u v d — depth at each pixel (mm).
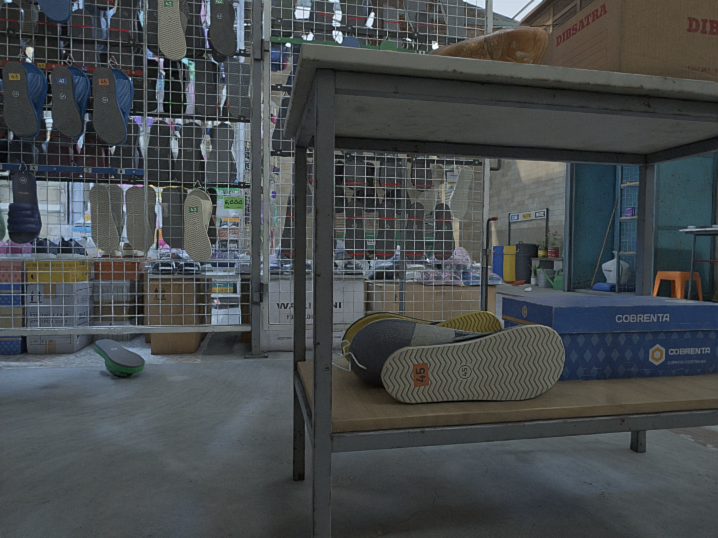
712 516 926
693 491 1023
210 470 1099
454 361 765
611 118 885
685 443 1284
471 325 948
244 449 1217
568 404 766
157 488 1013
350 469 1112
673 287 4980
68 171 2101
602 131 980
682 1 763
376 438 689
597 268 6298
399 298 2431
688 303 968
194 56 2198
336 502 965
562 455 1201
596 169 6423
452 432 711
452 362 765
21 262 2252
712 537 857
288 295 2410
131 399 1612
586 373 911
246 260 2271
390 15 2379
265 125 2256
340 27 2325
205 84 2210
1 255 2301
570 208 6334
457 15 2472
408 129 982
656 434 1347
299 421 1050
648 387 869
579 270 6428
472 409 737
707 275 5090
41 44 2088
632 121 904
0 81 2075
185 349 2327
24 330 2091
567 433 748
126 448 1215
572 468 1128
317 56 631
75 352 2327
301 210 1034
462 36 2475
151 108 2284
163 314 2299
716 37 778
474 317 950
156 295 2291
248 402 1594
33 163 2199
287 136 1053
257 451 1206
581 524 895
